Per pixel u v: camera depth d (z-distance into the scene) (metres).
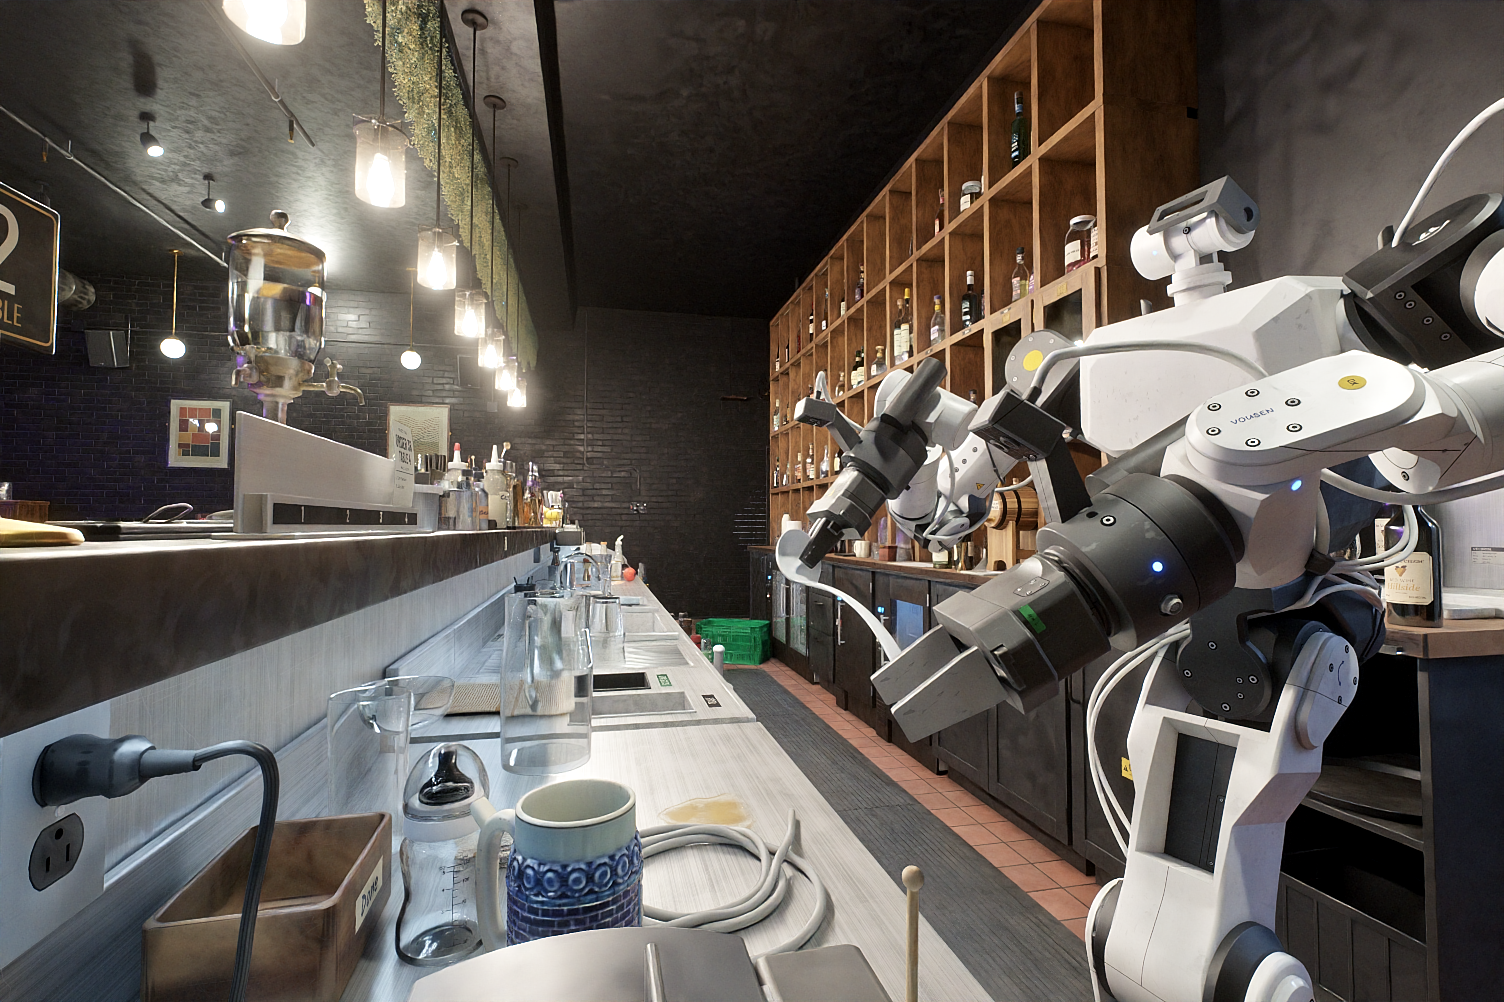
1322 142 1.958
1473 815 1.234
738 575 8.169
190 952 0.405
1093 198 2.662
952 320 3.269
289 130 4.057
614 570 3.730
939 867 2.182
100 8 3.352
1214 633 0.796
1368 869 1.596
